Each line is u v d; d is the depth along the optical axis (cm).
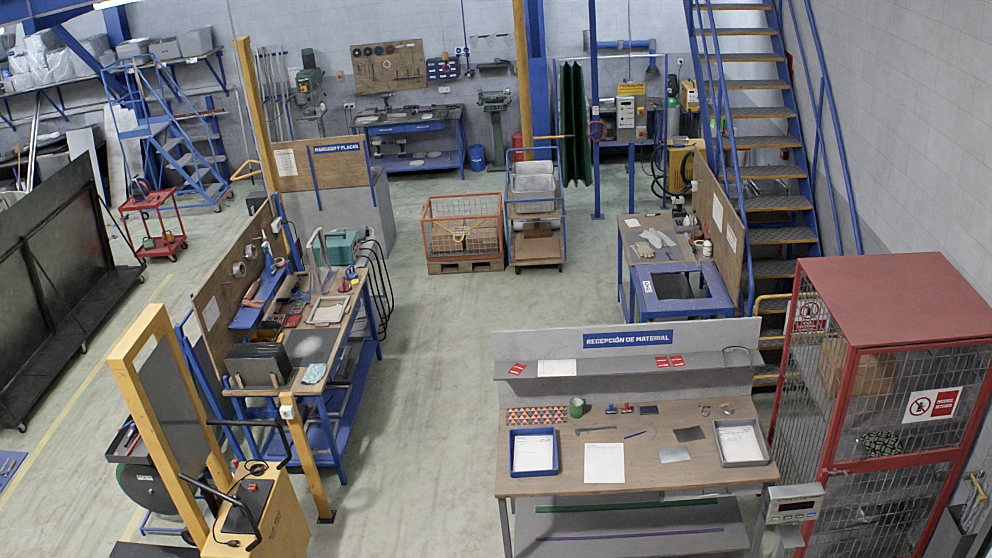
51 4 714.1
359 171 730.0
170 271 802.4
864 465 329.2
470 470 496.2
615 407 408.6
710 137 576.4
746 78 736.9
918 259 349.4
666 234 589.8
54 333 663.5
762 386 546.8
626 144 946.6
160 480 427.3
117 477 433.7
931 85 356.2
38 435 549.1
